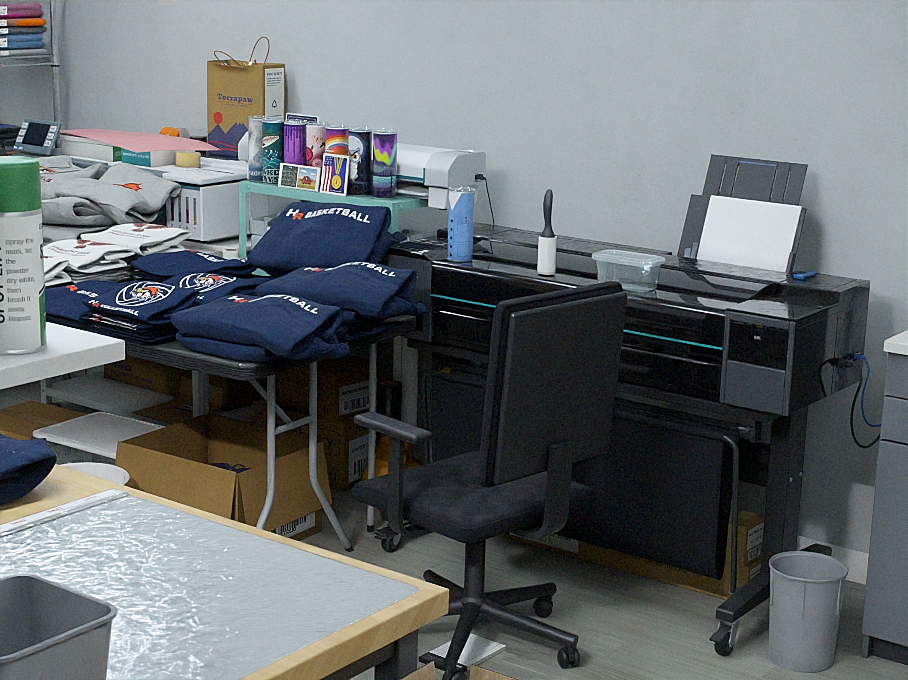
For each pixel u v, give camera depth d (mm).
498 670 4027
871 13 4334
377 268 4375
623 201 4911
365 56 5422
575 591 4537
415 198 4888
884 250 4432
